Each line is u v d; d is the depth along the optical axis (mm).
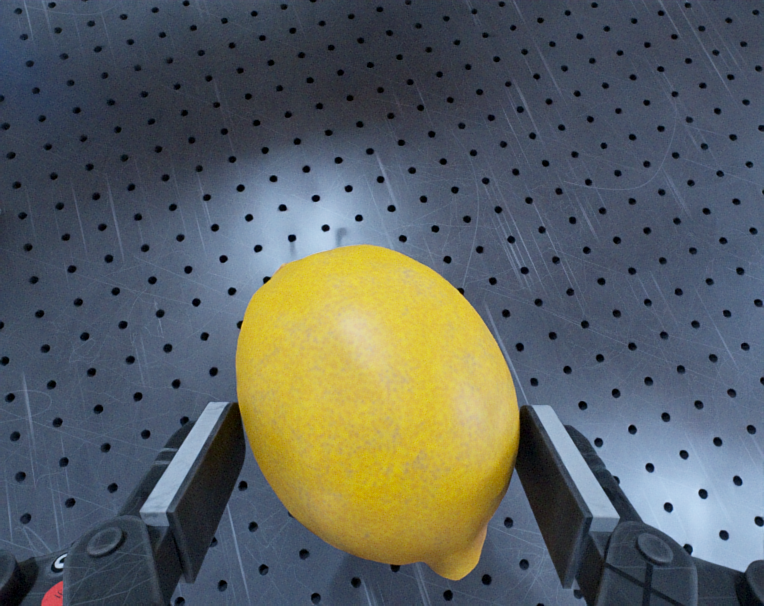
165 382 262
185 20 324
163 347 267
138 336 268
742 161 311
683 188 305
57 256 278
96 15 322
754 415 269
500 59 326
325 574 240
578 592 247
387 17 331
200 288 276
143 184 292
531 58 327
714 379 273
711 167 309
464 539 94
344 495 85
